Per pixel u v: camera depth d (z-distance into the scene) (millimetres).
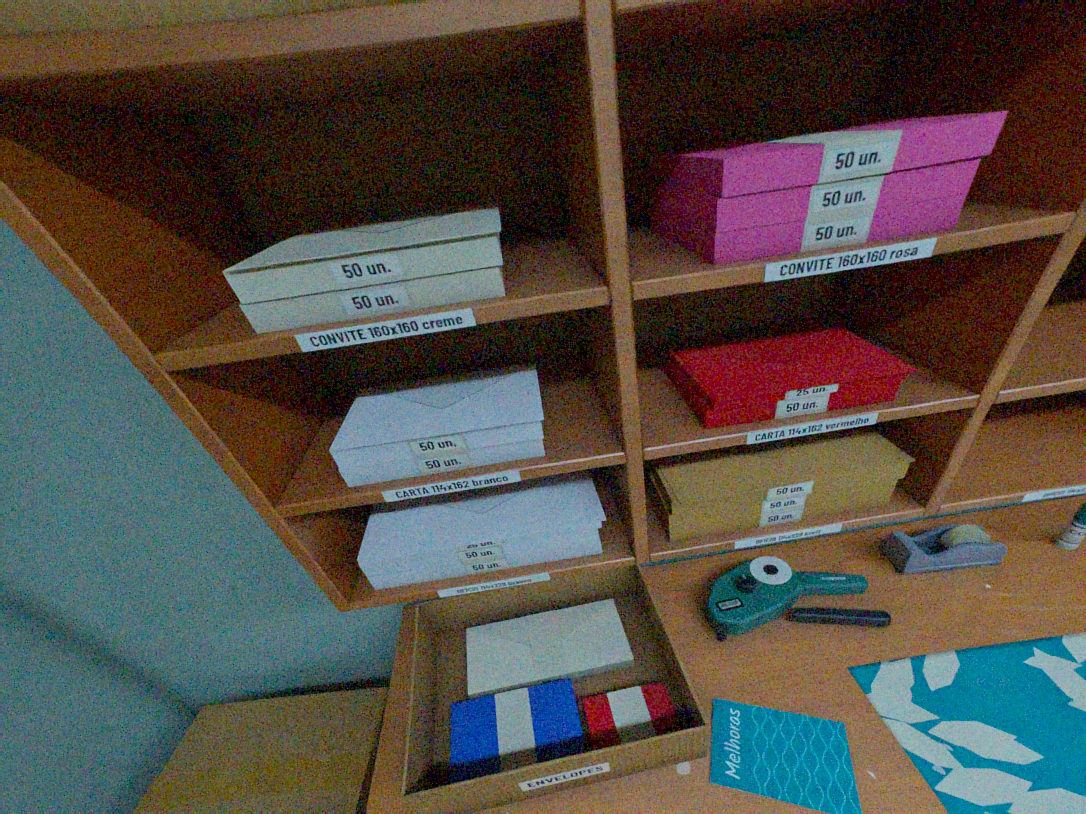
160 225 343
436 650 753
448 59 287
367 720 816
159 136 366
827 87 450
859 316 539
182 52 224
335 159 438
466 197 470
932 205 319
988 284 386
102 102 303
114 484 642
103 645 848
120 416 582
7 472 613
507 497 515
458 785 518
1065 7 313
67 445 599
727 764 582
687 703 611
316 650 937
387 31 226
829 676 657
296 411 469
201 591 793
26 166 261
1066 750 565
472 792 535
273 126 419
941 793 542
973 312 403
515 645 727
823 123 467
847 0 311
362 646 947
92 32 219
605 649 704
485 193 469
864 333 537
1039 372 430
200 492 667
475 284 316
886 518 504
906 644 682
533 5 226
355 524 544
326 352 552
